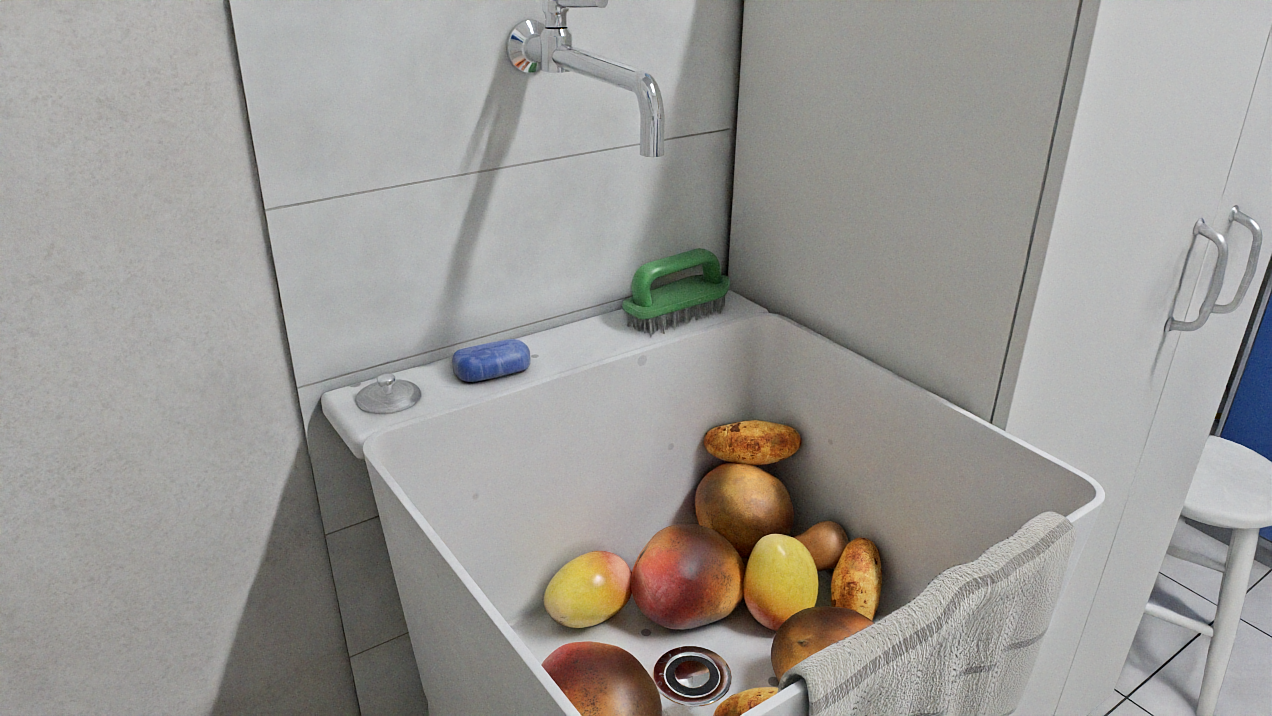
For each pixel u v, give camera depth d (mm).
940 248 971
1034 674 1333
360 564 1121
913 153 967
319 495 1049
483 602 710
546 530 1097
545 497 1078
